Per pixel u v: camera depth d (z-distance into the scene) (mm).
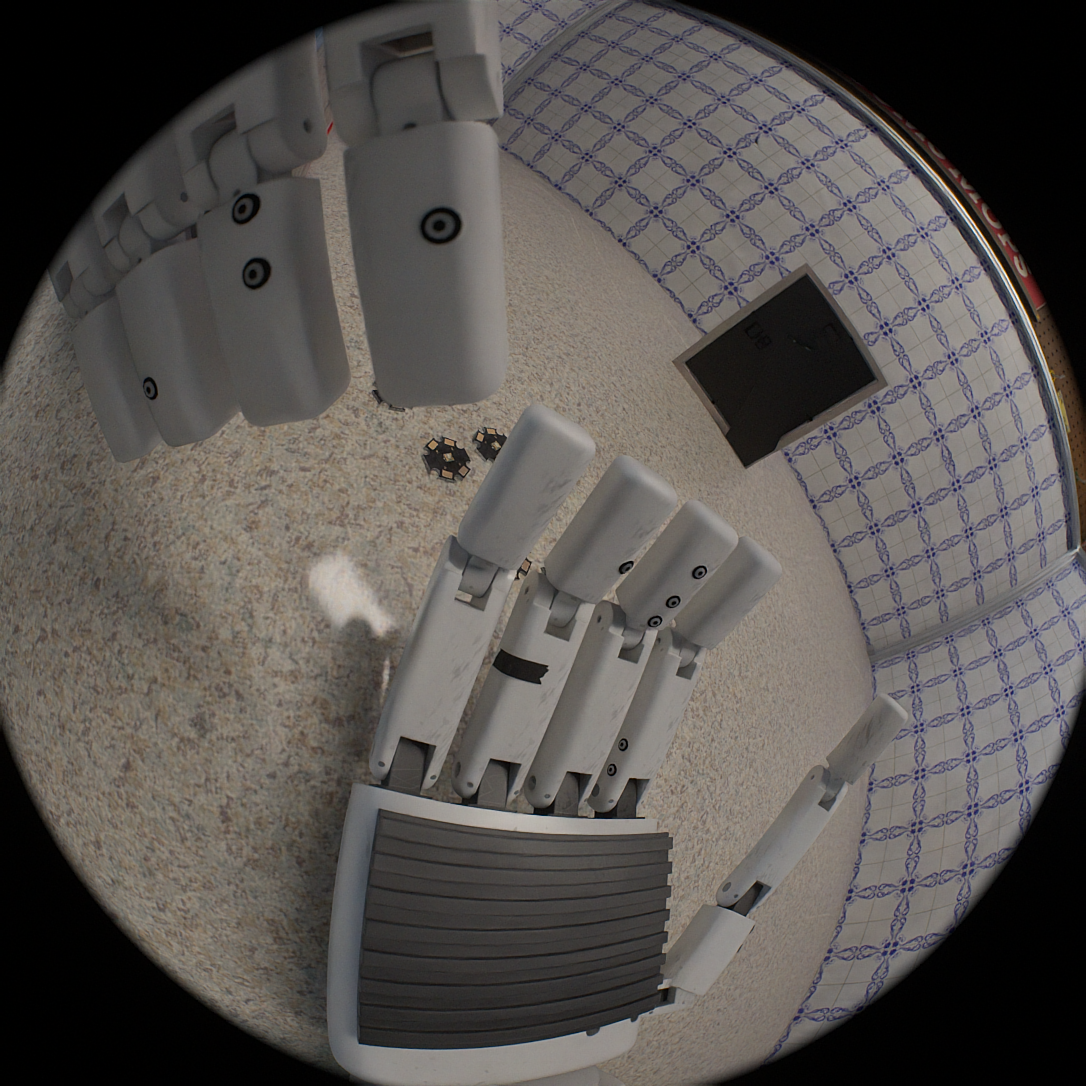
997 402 285
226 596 87
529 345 226
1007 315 188
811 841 78
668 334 448
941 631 492
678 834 149
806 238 397
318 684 95
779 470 536
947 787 263
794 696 281
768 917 162
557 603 84
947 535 450
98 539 62
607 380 269
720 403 388
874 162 214
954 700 367
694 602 95
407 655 74
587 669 90
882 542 551
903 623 566
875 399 463
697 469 305
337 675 100
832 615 466
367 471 130
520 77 408
